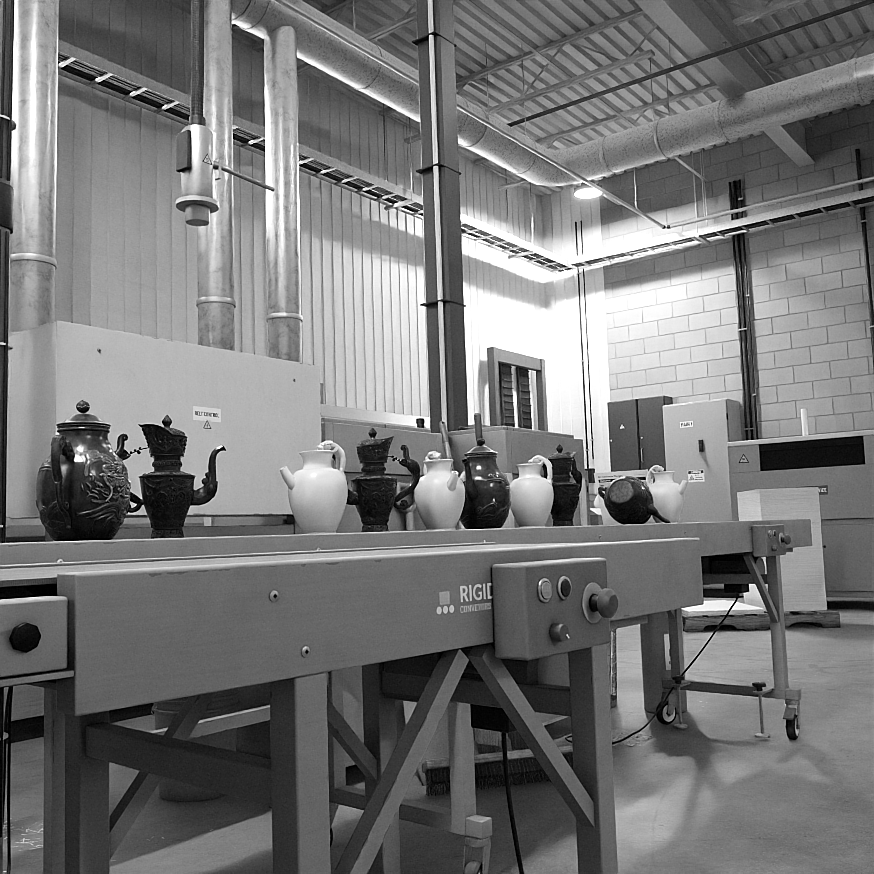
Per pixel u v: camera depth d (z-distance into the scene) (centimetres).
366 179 901.3
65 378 231.8
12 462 240.3
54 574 88.9
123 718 446.1
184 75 805.8
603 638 128.1
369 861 101.0
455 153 475.1
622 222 1213.3
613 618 140.9
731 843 246.8
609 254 1175.2
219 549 170.5
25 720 407.3
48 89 514.4
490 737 341.9
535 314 1252.9
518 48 896.4
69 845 123.4
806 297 1064.1
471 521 261.6
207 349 268.7
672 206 1171.7
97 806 123.9
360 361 959.1
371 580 103.5
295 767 93.7
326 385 913.7
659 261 1178.2
